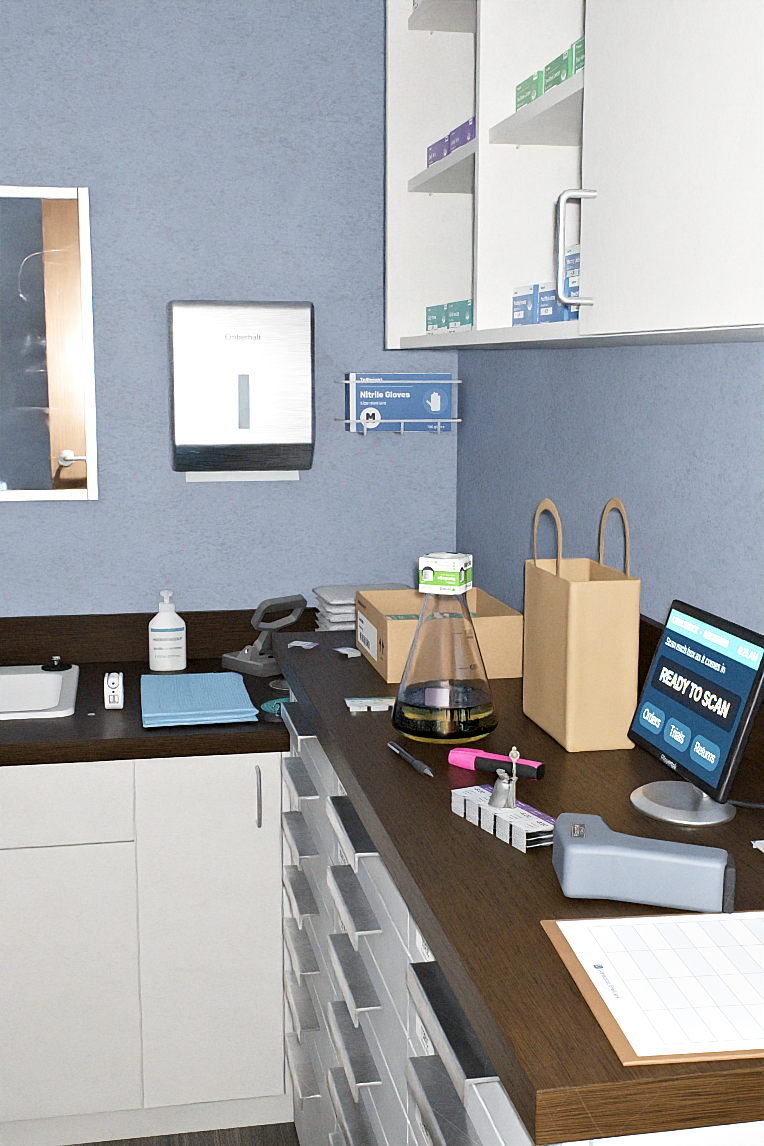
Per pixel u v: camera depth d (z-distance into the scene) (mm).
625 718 1584
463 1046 1042
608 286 1214
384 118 2802
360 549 2930
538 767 1466
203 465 2737
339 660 2069
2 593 2801
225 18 2714
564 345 1843
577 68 1467
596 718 1578
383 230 2836
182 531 2852
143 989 2360
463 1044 1045
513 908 1125
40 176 2693
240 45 2727
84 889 2314
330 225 2814
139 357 2782
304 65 2756
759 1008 943
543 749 1591
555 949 1046
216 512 2859
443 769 1511
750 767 1521
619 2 1169
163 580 2860
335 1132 1868
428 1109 1120
